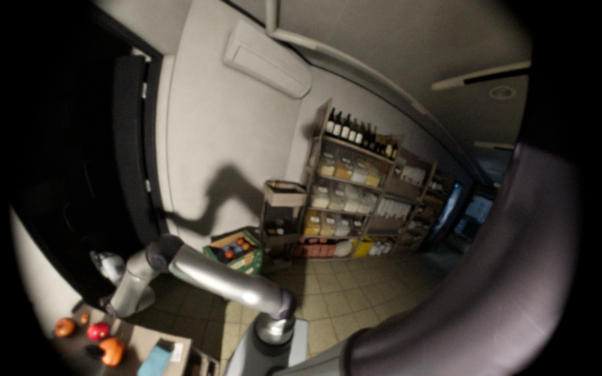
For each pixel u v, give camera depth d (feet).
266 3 1.252
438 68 1.863
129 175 1.907
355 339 0.195
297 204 3.904
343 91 4.346
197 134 2.613
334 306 3.960
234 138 3.344
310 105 4.433
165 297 2.612
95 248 1.924
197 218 3.431
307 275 5.160
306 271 5.359
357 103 4.616
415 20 1.096
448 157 6.717
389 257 7.264
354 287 4.879
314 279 5.022
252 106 3.258
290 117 4.332
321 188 4.665
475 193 8.699
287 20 1.951
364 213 5.247
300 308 3.726
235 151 3.535
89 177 1.550
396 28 1.449
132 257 0.603
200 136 2.685
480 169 5.855
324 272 5.481
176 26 1.100
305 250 5.478
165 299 2.563
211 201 3.592
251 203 4.745
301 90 3.534
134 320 1.650
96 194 1.727
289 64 2.714
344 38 2.228
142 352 0.553
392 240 7.634
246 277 1.027
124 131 1.543
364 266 6.227
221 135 3.052
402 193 5.762
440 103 3.046
